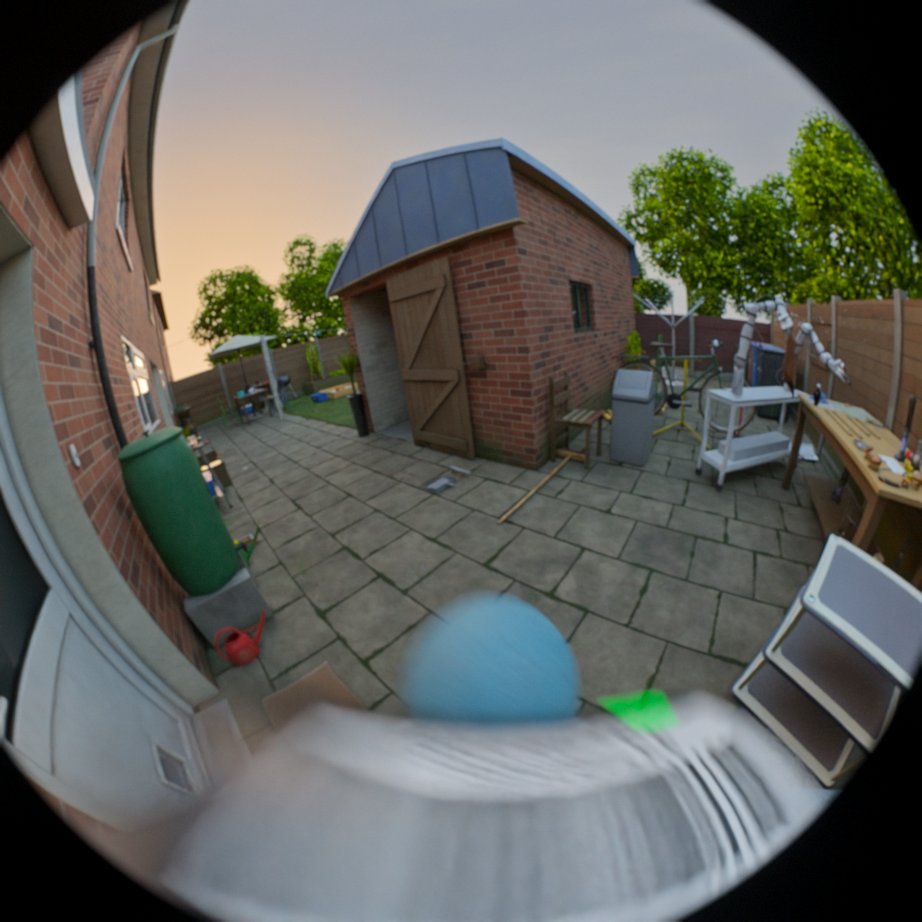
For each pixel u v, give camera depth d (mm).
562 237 2639
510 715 63
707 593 1194
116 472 1122
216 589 1337
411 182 2320
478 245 2342
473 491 2682
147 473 1041
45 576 419
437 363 3111
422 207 2379
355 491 2989
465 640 83
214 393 8161
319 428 5484
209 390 8028
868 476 449
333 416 6214
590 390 3590
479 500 2534
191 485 1238
